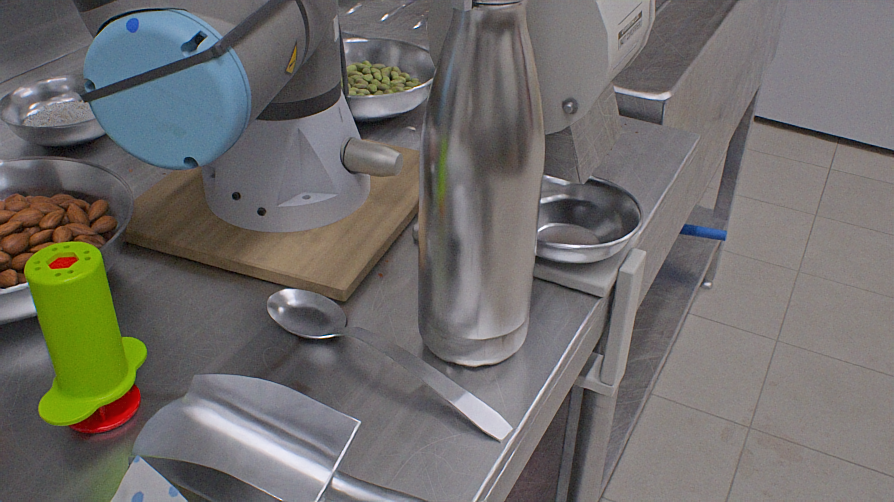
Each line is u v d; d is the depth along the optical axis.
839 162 2.654
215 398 0.468
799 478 1.615
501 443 0.489
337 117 0.634
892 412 1.764
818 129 2.763
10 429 0.487
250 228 0.638
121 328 0.563
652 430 1.709
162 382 0.522
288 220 0.632
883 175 2.594
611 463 1.373
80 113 0.782
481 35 0.431
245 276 0.613
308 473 0.461
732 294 2.083
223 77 0.450
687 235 1.924
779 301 2.065
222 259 0.612
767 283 2.124
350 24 0.976
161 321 0.570
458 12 0.434
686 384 1.820
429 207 0.485
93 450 0.476
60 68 0.905
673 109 0.867
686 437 1.695
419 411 0.508
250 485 0.401
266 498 0.403
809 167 2.622
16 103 0.779
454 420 0.503
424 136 0.472
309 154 0.624
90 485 0.456
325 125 0.624
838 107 2.698
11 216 0.570
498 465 0.477
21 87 0.785
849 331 1.977
